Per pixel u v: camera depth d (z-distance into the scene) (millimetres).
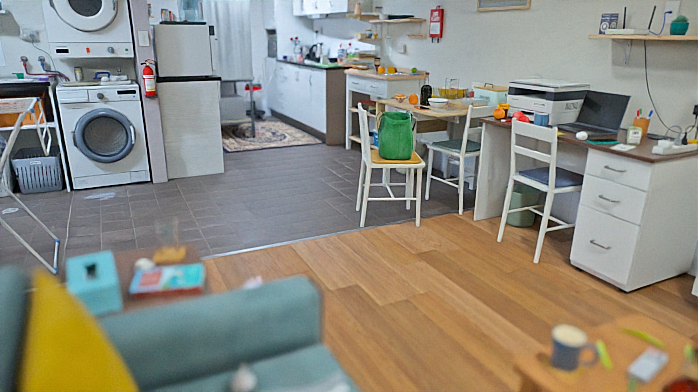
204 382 1235
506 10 3694
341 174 4574
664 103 2736
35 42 4109
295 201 3843
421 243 3101
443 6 4353
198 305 1292
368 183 3252
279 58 6895
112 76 4143
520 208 3128
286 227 3335
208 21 5452
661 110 2756
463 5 4115
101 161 4022
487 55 3939
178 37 4118
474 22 4023
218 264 2802
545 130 2663
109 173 4117
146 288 1389
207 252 2952
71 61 4263
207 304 1297
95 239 3121
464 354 2038
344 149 5536
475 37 4036
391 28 5169
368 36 5387
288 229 3302
